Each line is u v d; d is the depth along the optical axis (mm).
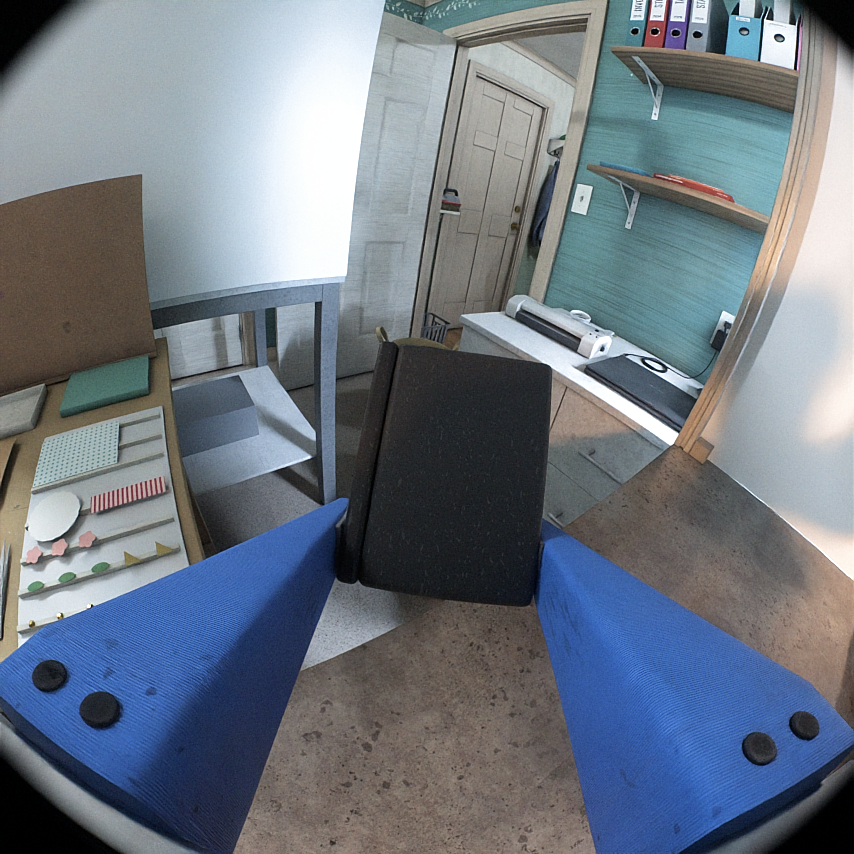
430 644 238
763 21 344
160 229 560
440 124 1611
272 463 1181
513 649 241
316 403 1127
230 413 1160
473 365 92
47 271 383
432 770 162
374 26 544
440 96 1505
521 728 189
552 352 969
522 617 265
